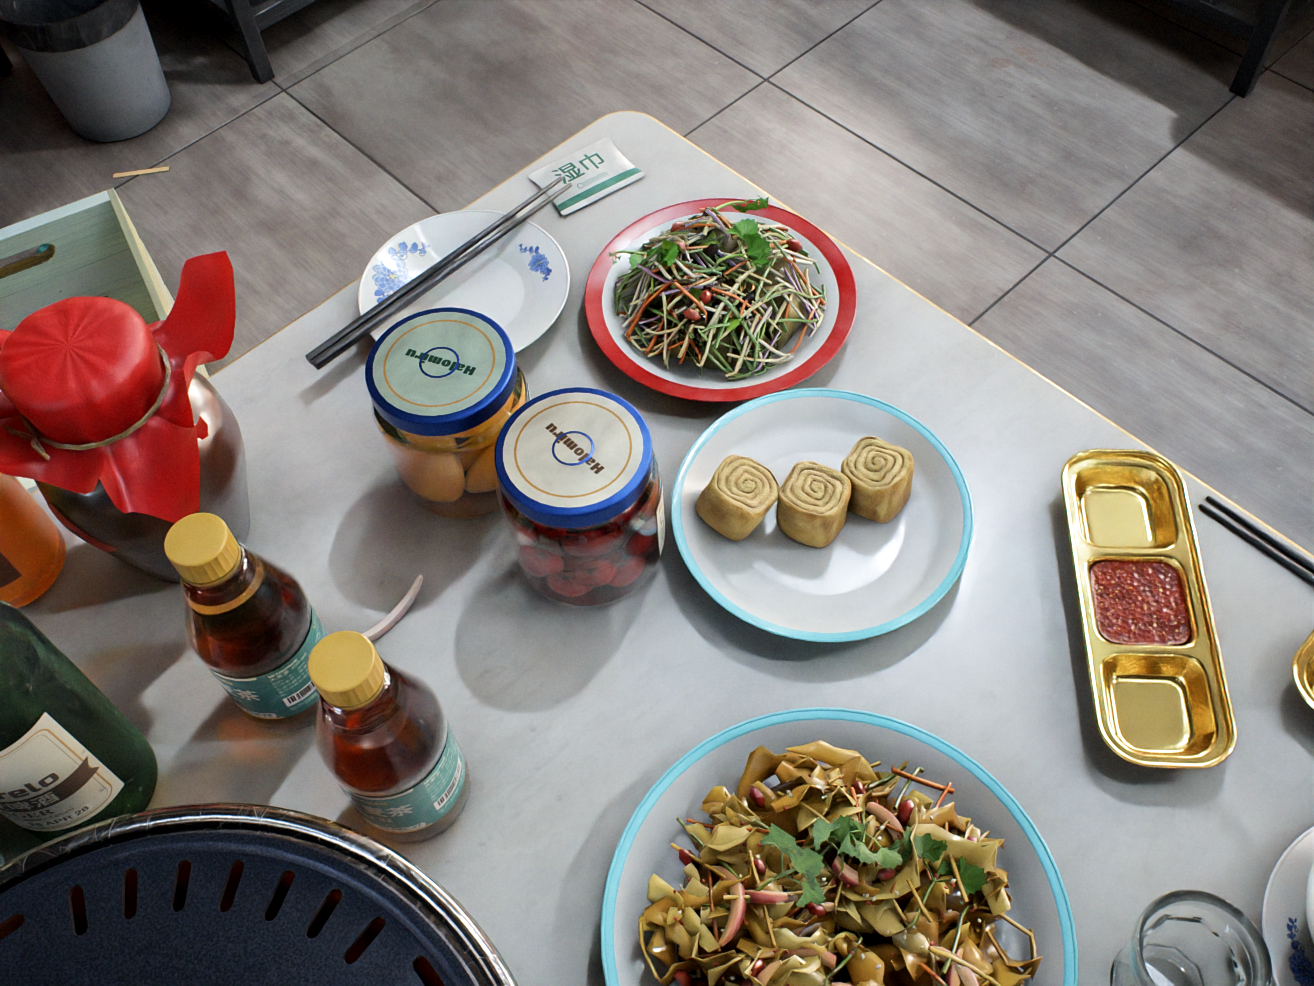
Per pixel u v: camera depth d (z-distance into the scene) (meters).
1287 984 0.613
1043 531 0.780
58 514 0.699
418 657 0.751
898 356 0.862
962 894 0.613
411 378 0.733
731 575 0.762
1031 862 0.642
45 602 0.784
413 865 0.573
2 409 0.674
